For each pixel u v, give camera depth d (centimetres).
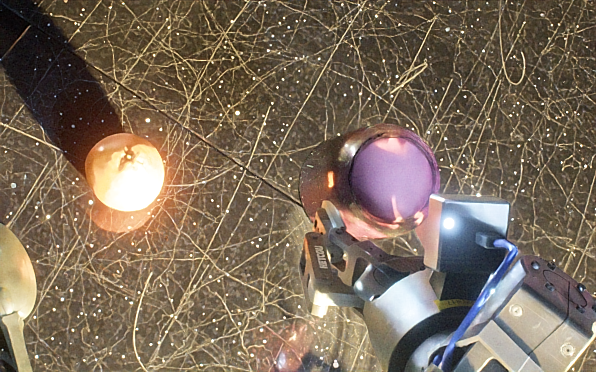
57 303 118.5
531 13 137.9
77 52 126.9
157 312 119.9
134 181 118.7
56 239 120.4
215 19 130.8
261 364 120.2
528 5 138.2
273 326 121.6
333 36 132.6
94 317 118.7
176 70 128.2
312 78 130.7
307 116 129.2
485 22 136.5
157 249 121.9
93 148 120.3
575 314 85.4
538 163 132.3
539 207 130.7
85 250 120.6
